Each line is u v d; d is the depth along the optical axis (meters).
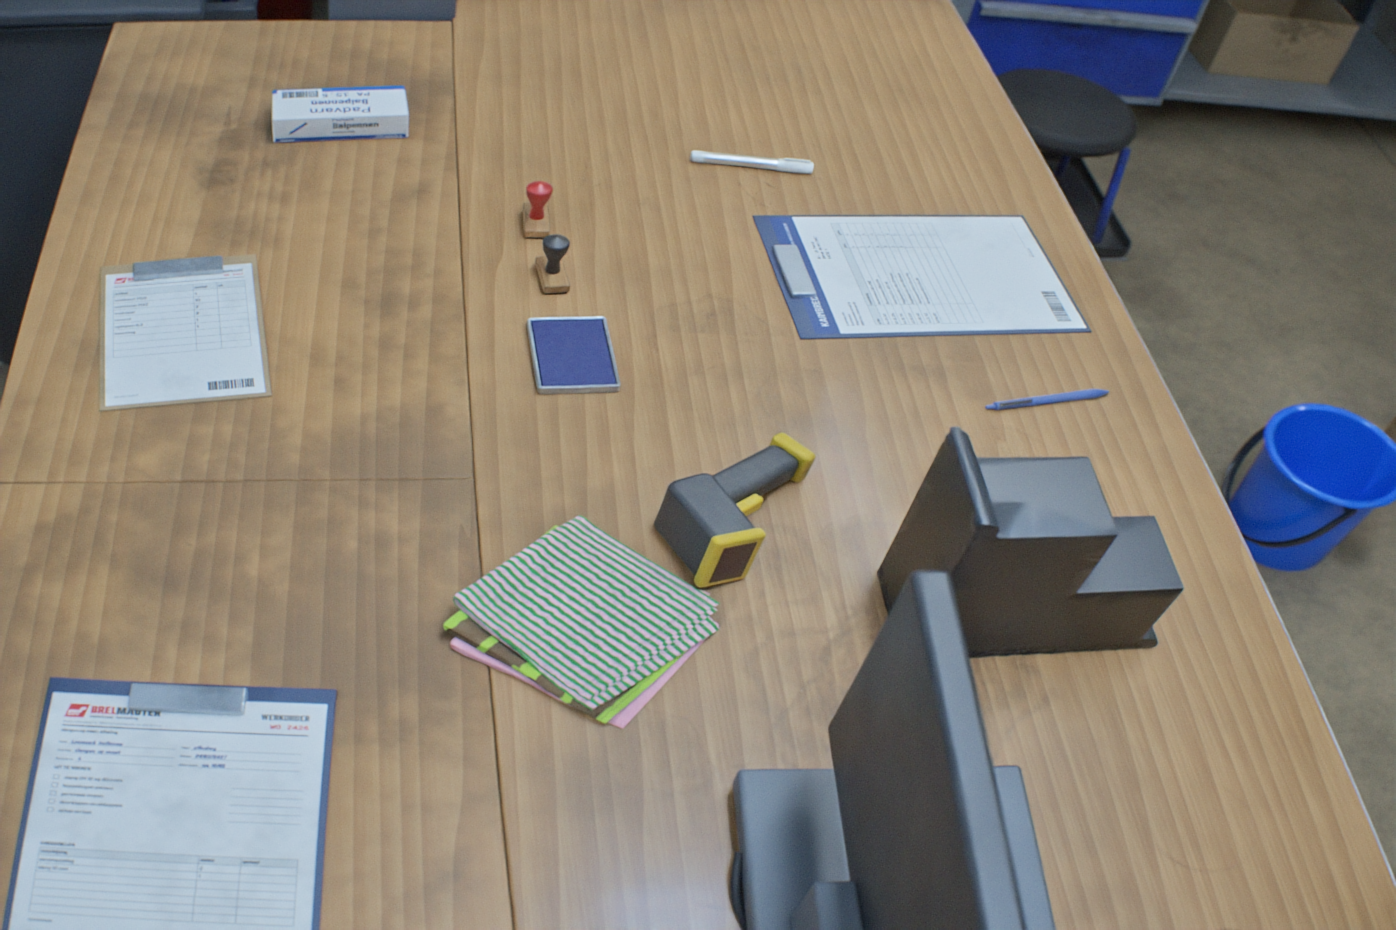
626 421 1.401
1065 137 2.796
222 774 1.076
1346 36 3.506
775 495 1.357
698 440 1.395
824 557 1.311
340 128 1.650
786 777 1.105
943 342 1.540
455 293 1.500
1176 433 1.487
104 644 1.147
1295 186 3.559
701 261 1.585
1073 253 1.685
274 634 1.178
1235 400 2.927
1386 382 3.041
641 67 1.855
